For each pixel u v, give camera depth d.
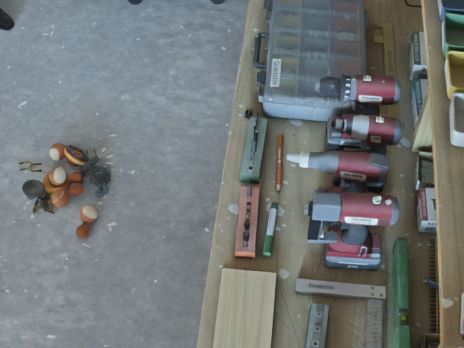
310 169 1.871
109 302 2.595
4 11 3.426
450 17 1.743
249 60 2.092
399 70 2.079
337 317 1.632
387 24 2.183
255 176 1.820
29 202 2.839
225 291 1.648
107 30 3.405
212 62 3.286
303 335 1.606
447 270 1.383
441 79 1.676
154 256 2.708
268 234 1.739
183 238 2.754
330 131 1.863
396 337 1.568
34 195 2.783
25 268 2.669
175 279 2.654
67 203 2.805
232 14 3.473
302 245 1.741
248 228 1.698
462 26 1.756
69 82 3.211
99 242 2.739
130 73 3.243
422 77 2.039
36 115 3.099
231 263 1.711
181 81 3.217
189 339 2.517
